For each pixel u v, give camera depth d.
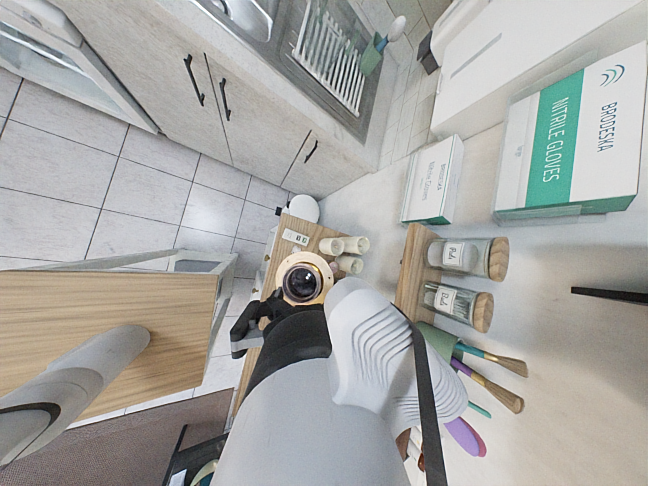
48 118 0.709
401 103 0.656
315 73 0.493
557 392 0.221
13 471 0.713
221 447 1.008
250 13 0.530
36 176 0.702
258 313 0.166
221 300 1.001
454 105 0.353
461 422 0.221
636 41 0.209
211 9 0.353
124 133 0.831
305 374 0.061
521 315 0.264
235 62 0.386
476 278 0.325
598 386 0.199
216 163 1.054
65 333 0.318
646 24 0.195
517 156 0.264
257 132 0.647
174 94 0.547
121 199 0.840
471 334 0.313
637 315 0.189
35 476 0.745
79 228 0.773
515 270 0.281
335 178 0.882
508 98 0.299
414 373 0.057
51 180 0.723
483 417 0.275
